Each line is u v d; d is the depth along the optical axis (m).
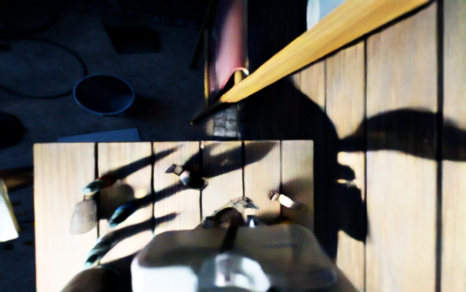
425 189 0.303
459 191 0.265
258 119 1.090
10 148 0.936
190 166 0.341
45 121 0.974
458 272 0.267
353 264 0.443
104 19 0.929
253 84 0.333
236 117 1.257
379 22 0.156
